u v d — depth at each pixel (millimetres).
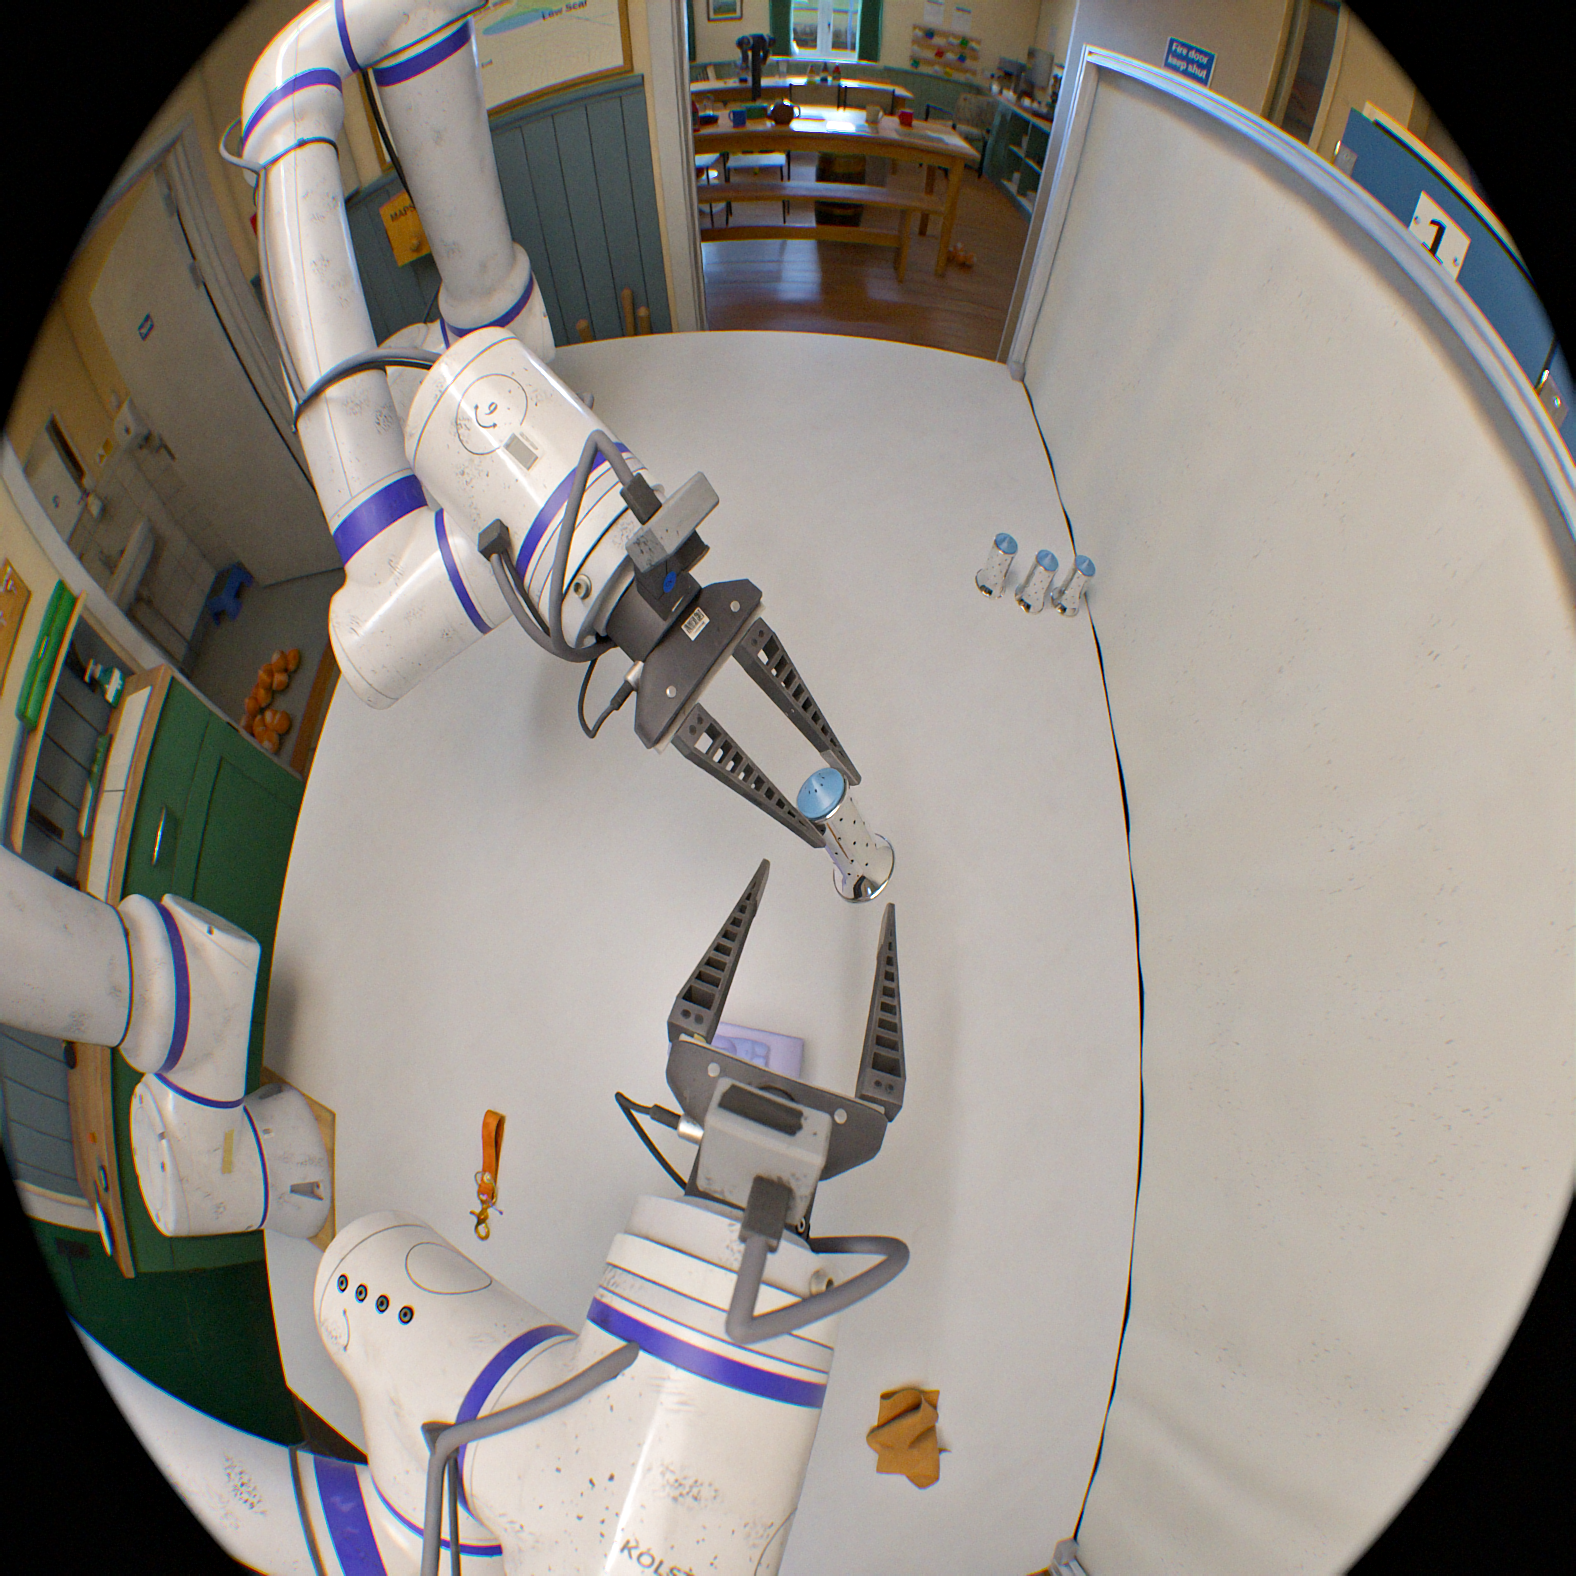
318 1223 401
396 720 669
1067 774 660
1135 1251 453
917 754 664
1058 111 681
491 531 233
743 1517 90
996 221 3102
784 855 620
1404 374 137
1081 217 600
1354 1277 146
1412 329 108
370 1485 76
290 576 1725
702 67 3190
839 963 581
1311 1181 237
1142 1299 413
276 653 1437
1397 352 136
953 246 2646
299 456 1246
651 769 651
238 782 834
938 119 3655
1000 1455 373
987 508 813
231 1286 597
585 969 571
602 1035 548
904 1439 361
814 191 2062
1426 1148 124
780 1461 109
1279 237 221
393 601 312
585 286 1182
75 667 343
